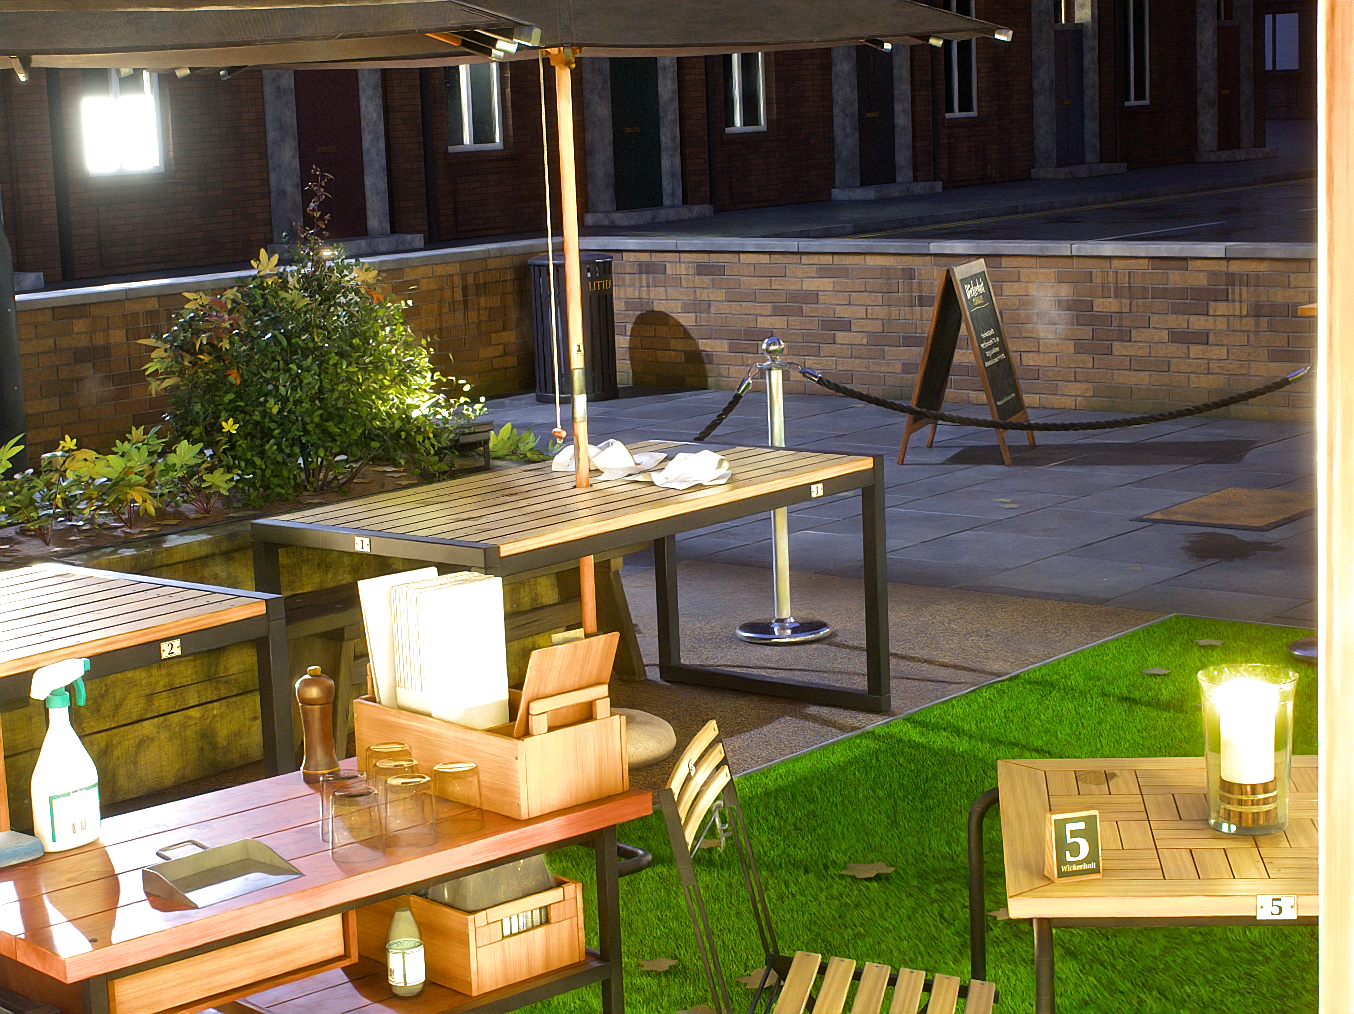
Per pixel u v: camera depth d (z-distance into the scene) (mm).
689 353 15450
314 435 7418
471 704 4061
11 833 3770
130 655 5370
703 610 9034
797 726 7375
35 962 3360
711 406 14617
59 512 7038
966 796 6602
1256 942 5439
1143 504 10811
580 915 3974
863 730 7300
